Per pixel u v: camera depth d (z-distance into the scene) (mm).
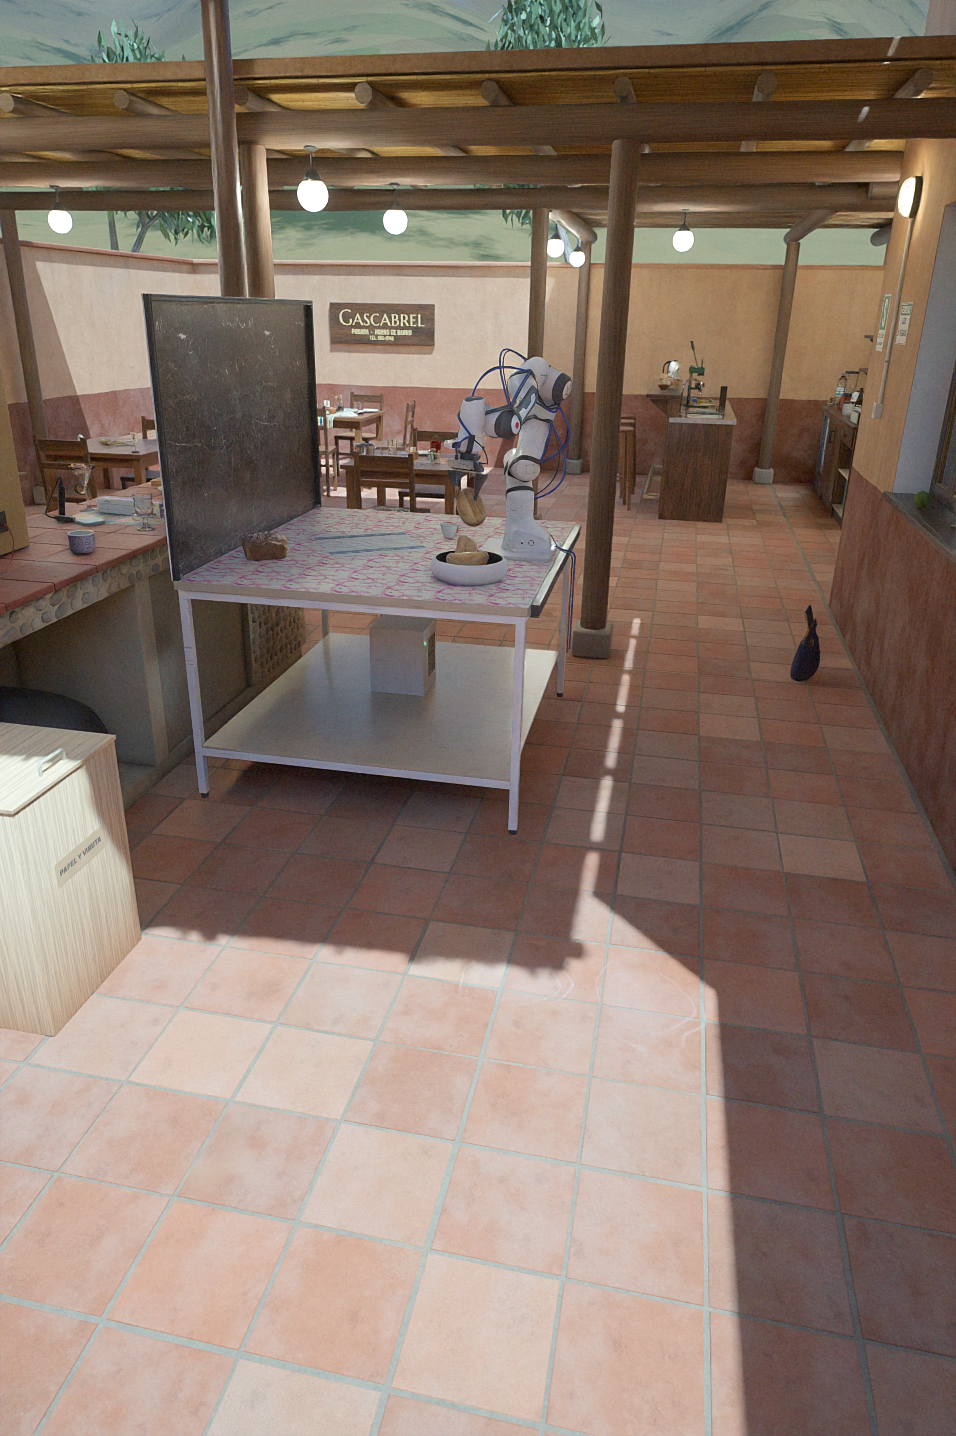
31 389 8789
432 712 3987
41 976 2430
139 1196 2061
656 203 7165
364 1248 1956
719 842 3493
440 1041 2515
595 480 4996
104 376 10143
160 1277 1890
